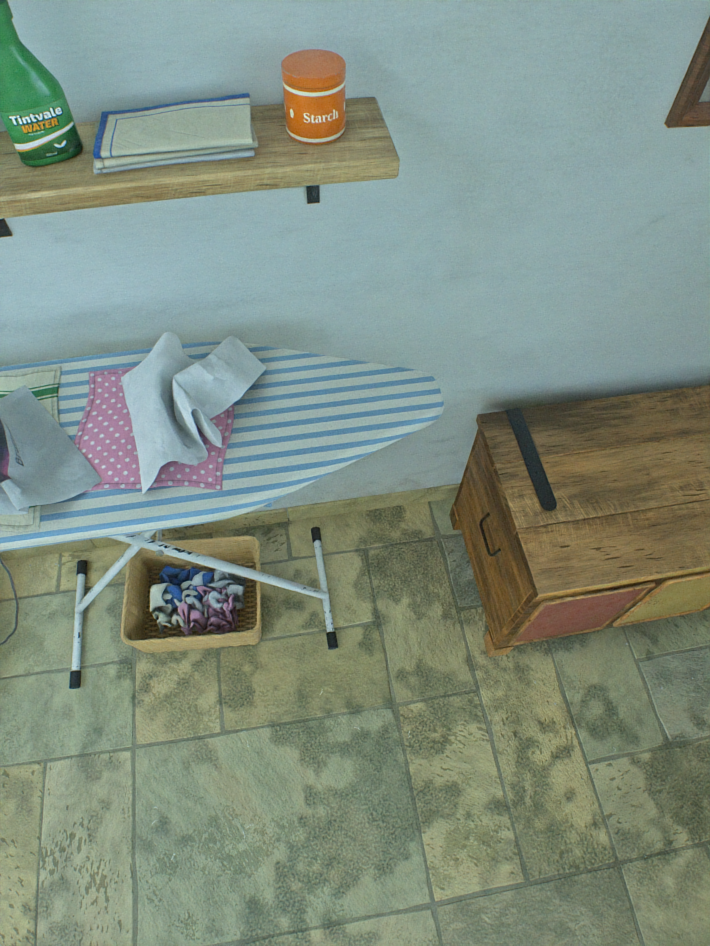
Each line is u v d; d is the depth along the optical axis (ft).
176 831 4.793
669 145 3.280
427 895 4.581
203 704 5.319
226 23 2.454
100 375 3.535
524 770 5.060
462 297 4.038
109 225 3.159
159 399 3.098
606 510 4.372
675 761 5.093
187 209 3.160
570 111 3.029
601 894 4.582
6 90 2.220
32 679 5.405
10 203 2.397
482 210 3.470
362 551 6.112
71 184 2.419
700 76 2.889
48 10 2.298
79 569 5.869
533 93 2.920
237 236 3.354
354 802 4.924
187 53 2.527
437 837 4.794
